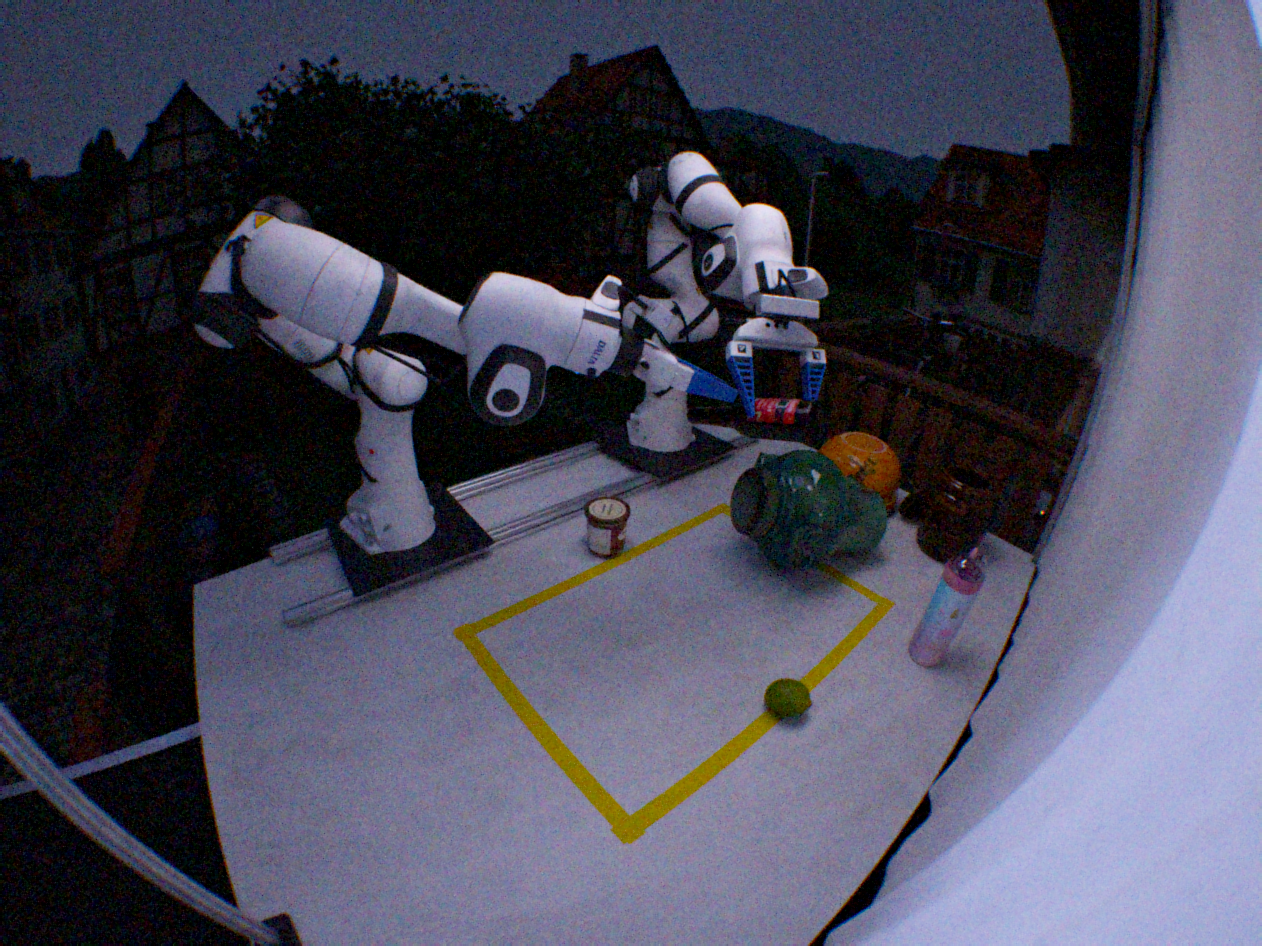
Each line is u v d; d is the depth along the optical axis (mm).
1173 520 177
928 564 984
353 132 4689
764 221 710
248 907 348
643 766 609
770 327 710
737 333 713
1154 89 721
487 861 477
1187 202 217
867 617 852
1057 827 125
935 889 233
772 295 701
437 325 629
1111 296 2512
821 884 445
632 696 713
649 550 1029
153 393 11028
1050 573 685
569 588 921
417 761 590
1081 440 824
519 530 1039
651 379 593
